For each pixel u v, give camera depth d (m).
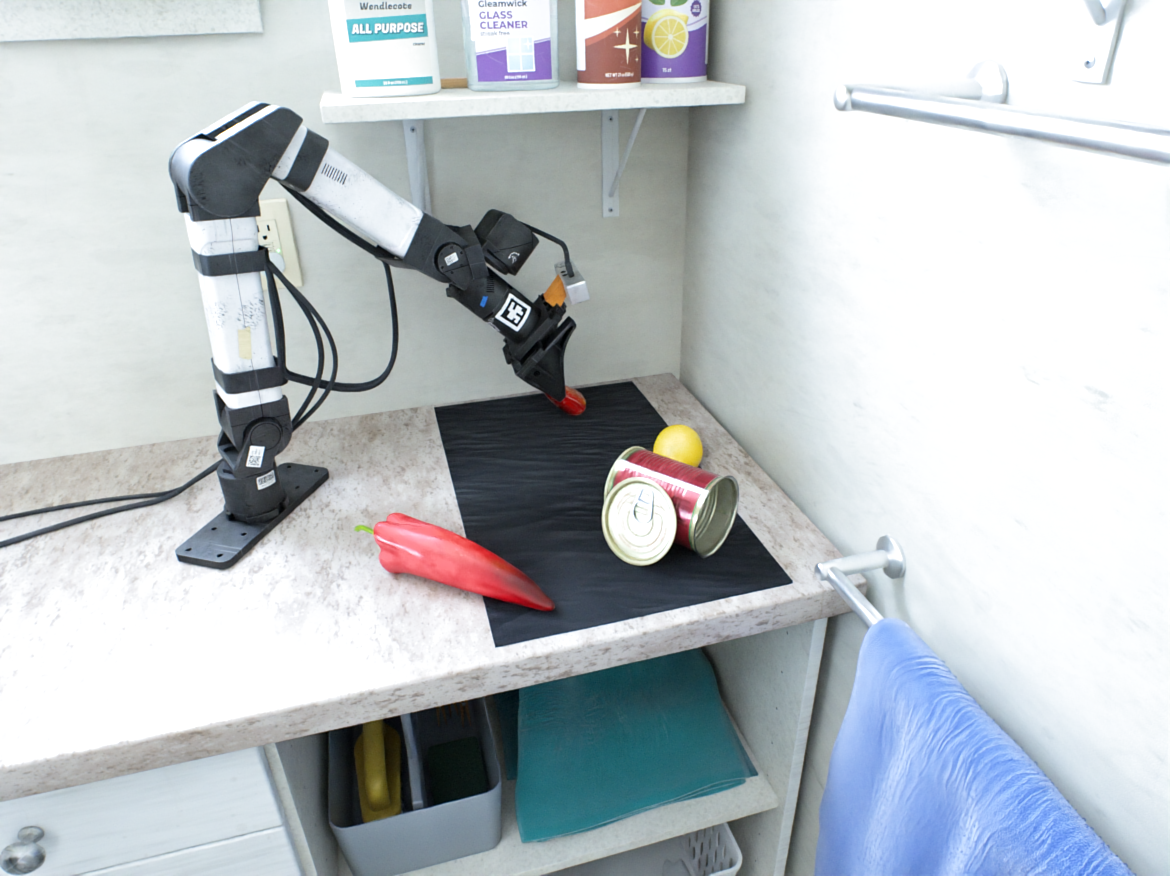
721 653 1.155
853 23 0.695
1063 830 0.488
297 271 1.012
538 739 1.019
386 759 1.042
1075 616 0.553
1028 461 0.575
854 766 0.711
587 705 1.101
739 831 1.192
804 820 1.045
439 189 1.021
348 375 1.101
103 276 0.954
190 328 1.011
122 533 0.877
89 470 1.002
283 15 0.884
